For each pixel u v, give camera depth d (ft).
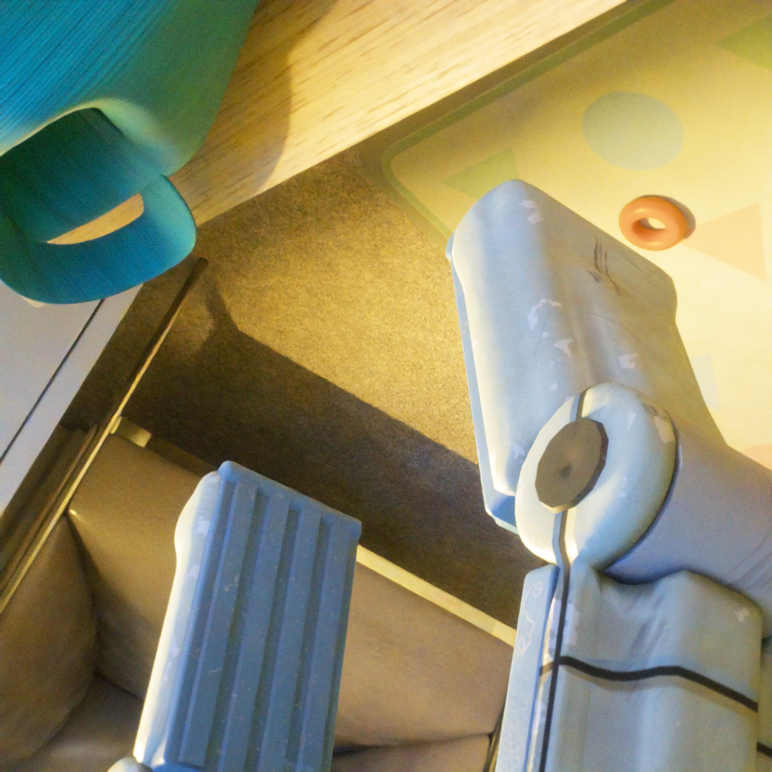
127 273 1.771
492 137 4.315
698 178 4.126
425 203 4.734
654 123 4.001
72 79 1.051
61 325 2.610
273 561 0.513
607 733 0.277
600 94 3.983
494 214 0.404
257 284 5.680
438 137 4.413
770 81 3.711
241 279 5.694
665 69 3.811
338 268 5.341
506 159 4.379
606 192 4.333
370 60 1.434
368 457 6.686
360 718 5.361
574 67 3.931
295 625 0.504
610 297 0.372
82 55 1.049
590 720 0.277
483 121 4.268
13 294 2.551
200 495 0.523
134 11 1.065
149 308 6.224
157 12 1.080
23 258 1.663
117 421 5.231
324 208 5.032
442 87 1.427
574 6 1.269
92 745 6.236
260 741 0.471
